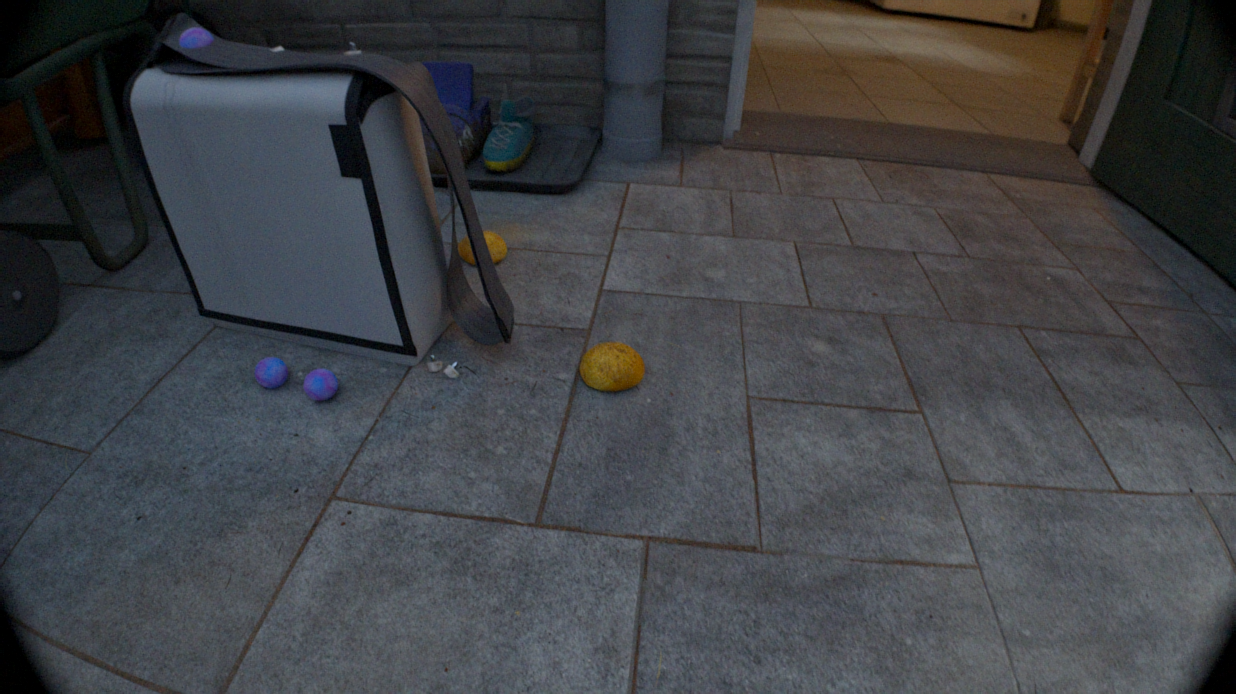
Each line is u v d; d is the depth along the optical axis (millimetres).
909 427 637
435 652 431
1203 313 849
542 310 799
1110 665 415
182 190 616
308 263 633
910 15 3625
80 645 400
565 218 1028
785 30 2754
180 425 604
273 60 535
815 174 1230
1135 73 1138
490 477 569
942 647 438
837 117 1581
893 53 2433
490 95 1347
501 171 1158
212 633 426
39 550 463
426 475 568
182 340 725
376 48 1307
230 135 557
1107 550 504
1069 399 676
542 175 1163
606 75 1192
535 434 616
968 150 1399
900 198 1146
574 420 633
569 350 731
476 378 684
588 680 419
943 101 1804
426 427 619
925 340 766
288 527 512
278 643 426
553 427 624
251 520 515
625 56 1136
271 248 633
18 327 662
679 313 802
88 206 1061
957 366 724
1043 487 569
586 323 777
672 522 533
